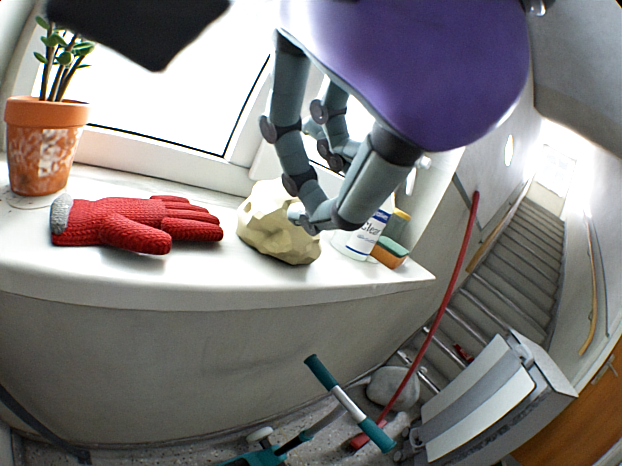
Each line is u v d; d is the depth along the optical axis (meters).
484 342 1.319
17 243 0.056
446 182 0.497
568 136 2.211
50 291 0.070
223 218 0.253
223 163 0.314
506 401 0.432
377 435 0.319
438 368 1.368
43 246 0.073
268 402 0.636
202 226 0.174
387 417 1.023
